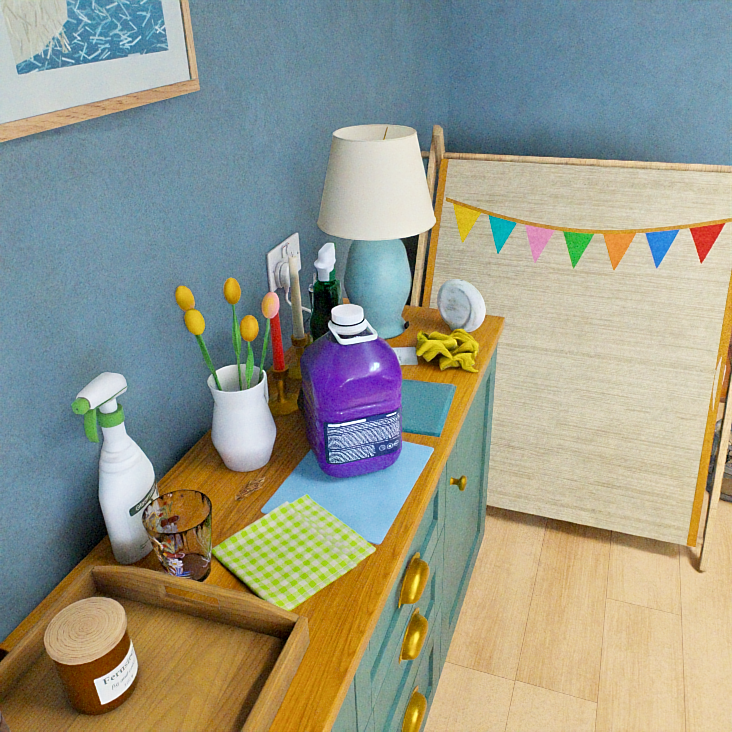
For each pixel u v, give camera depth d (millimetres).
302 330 1395
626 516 2045
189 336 1207
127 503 932
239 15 1212
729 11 2214
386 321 1552
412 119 2239
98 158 939
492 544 2117
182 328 1184
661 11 2276
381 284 1487
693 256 1968
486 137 2649
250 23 1249
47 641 736
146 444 1134
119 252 1006
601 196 2039
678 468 1996
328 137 1640
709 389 1963
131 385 1076
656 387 2011
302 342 1398
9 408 857
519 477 2140
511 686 1693
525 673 1723
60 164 878
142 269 1061
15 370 857
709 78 2316
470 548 1803
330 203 1412
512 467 2146
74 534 1001
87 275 951
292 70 1424
